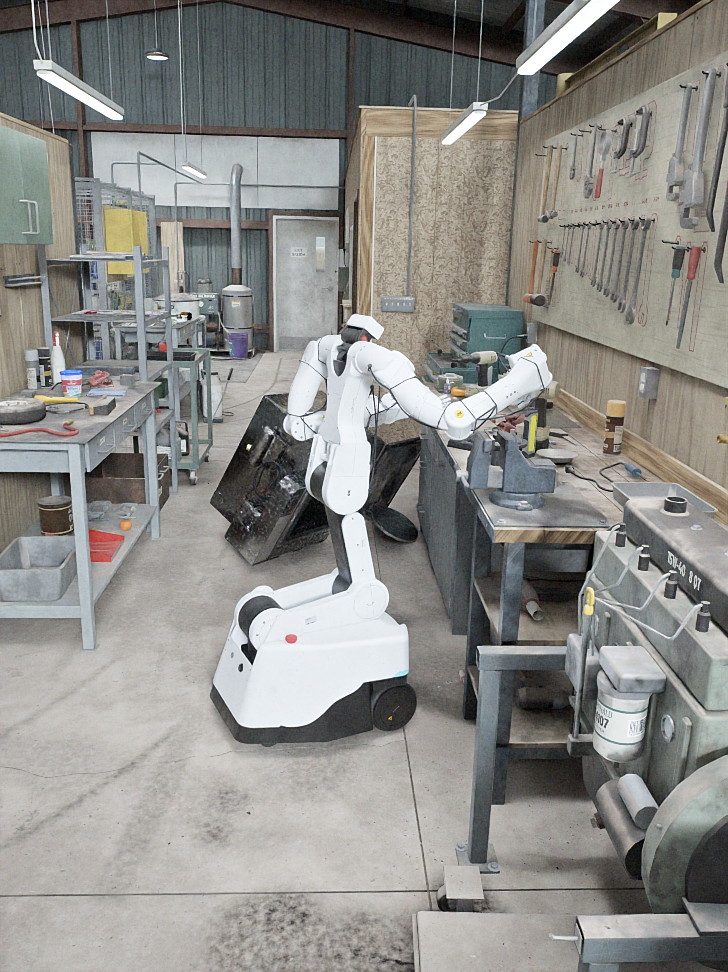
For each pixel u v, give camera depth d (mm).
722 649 1343
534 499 2486
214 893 2187
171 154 12639
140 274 4492
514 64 12354
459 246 6492
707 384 2567
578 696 1753
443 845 2378
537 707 2663
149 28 12178
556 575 2893
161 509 5314
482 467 2463
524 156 5034
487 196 6398
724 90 2436
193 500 5516
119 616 3781
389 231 6440
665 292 2847
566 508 2482
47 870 2247
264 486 4318
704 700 1348
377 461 4590
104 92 12400
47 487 4687
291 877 2243
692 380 2673
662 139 2888
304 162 12721
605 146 3333
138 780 2632
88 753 2764
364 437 2752
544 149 4564
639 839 1399
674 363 2766
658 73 2981
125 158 12598
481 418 2455
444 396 3252
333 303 13379
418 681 3277
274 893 2195
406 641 2820
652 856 1310
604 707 1529
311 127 12639
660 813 1326
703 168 2567
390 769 2719
